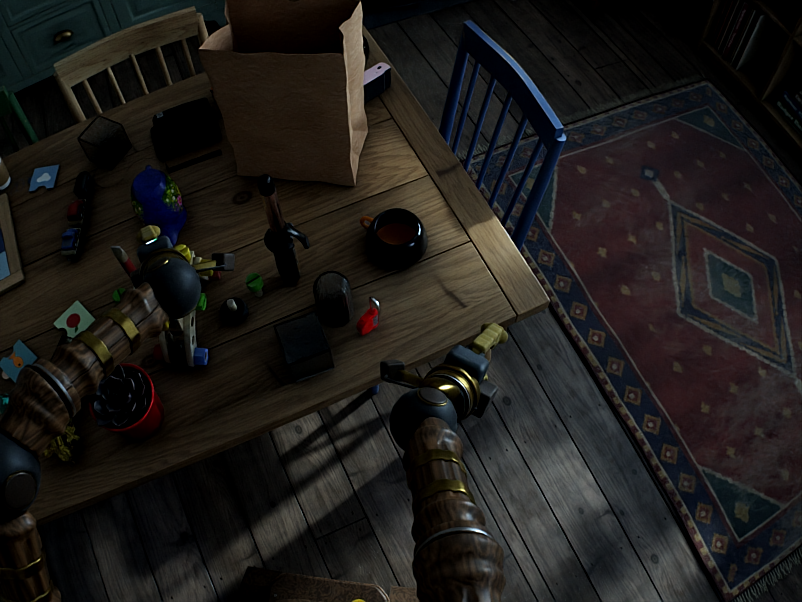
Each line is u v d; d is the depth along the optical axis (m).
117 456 1.082
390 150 1.392
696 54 2.652
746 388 1.917
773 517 1.721
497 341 0.853
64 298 1.229
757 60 2.514
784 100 2.357
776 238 2.183
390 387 1.941
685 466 1.808
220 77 1.107
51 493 1.046
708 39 2.583
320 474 1.820
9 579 0.583
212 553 1.709
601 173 2.306
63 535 1.715
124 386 1.023
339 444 1.861
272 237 1.101
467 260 1.264
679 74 2.582
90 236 1.300
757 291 2.080
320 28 1.173
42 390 0.591
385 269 1.255
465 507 0.540
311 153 1.277
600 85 2.531
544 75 2.552
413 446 0.630
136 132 1.432
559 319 2.033
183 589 1.659
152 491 1.788
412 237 1.273
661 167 2.325
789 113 2.344
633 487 1.791
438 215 1.312
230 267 0.876
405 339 1.188
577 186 2.276
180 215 1.287
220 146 1.403
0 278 1.239
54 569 1.665
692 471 1.800
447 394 0.708
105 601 1.631
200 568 1.689
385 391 1.935
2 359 1.159
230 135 1.248
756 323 2.023
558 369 1.964
